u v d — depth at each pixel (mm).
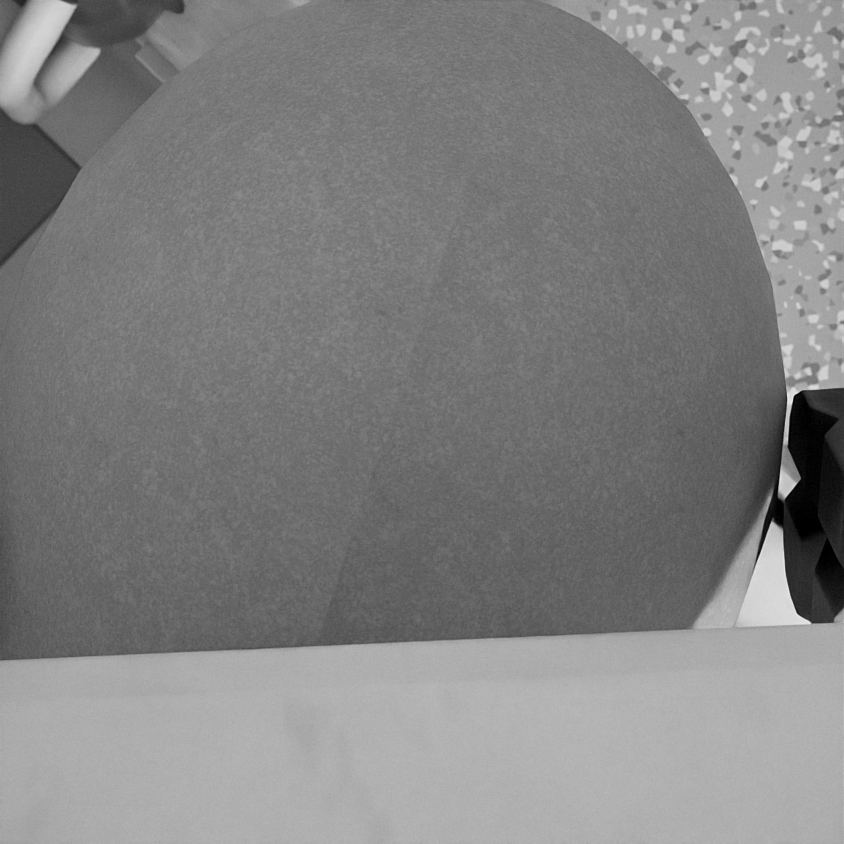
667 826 85
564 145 131
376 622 123
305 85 133
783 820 85
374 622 123
